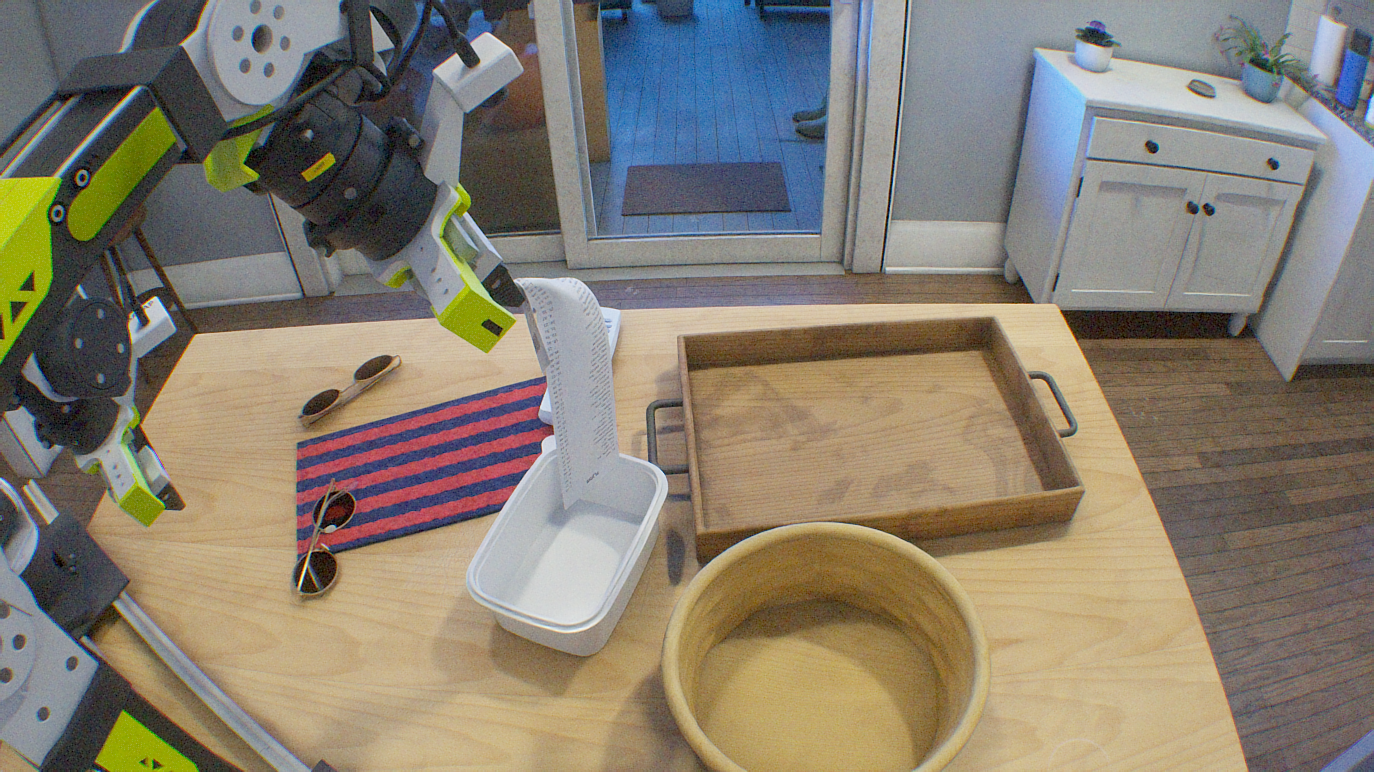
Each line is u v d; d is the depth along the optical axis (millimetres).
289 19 269
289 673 619
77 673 217
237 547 722
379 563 711
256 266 2537
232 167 297
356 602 678
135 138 213
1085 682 590
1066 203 1985
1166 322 2376
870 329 880
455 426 838
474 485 777
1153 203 1954
